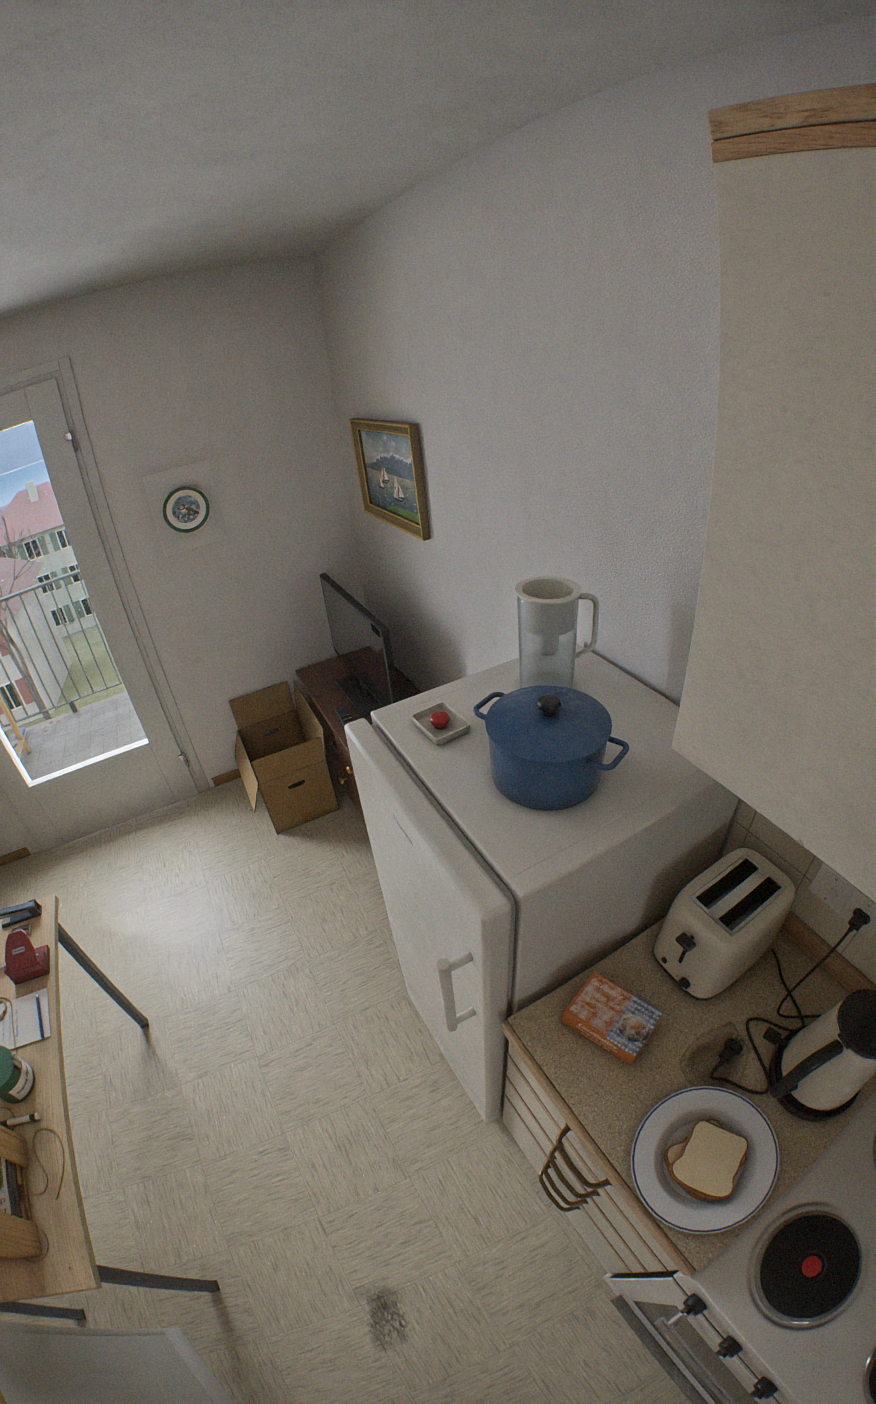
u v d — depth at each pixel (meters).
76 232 0.956
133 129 0.567
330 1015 1.804
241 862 2.451
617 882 0.879
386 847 1.175
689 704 0.647
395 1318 0.956
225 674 2.654
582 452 1.093
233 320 1.906
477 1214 1.203
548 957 0.901
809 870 0.878
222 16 0.334
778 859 0.947
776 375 0.391
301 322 2.027
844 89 0.187
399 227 1.315
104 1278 0.655
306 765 2.472
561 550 1.284
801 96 0.219
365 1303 0.996
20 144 0.474
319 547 2.573
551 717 0.874
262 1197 1.269
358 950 2.027
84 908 2.254
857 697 0.431
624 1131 0.710
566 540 1.254
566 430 1.109
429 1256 1.109
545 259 0.934
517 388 1.194
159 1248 1.101
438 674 2.254
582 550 1.215
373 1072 1.616
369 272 1.569
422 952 1.243
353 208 1.315
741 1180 0.590
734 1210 0.547
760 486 0.456
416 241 1.278
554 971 0.948
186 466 2.118
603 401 0.981
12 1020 1.064
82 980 1.934
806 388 0.371
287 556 2.521
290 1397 0.741
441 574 1.919
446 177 1.050
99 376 1.779
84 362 1.725
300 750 2.385
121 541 2.135
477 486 1.512
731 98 0.442
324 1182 1.313
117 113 0.499
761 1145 0.620
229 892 2.308
